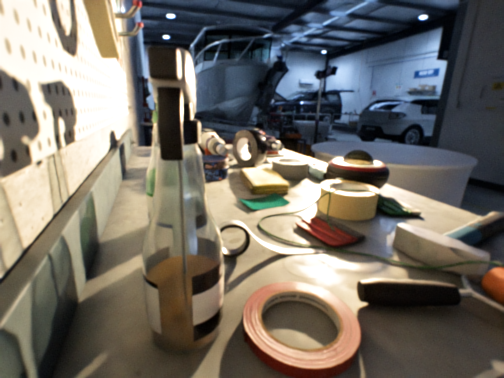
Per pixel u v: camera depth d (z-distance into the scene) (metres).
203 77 7.664
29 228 0.245
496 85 3.817
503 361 0.241
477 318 0.290
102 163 0.563
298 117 15.196
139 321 0.276
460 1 4.275
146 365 0.230
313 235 0.461
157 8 11.657
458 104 4.403
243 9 11.549
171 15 11.405
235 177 0.834
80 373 0.222
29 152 0.218
